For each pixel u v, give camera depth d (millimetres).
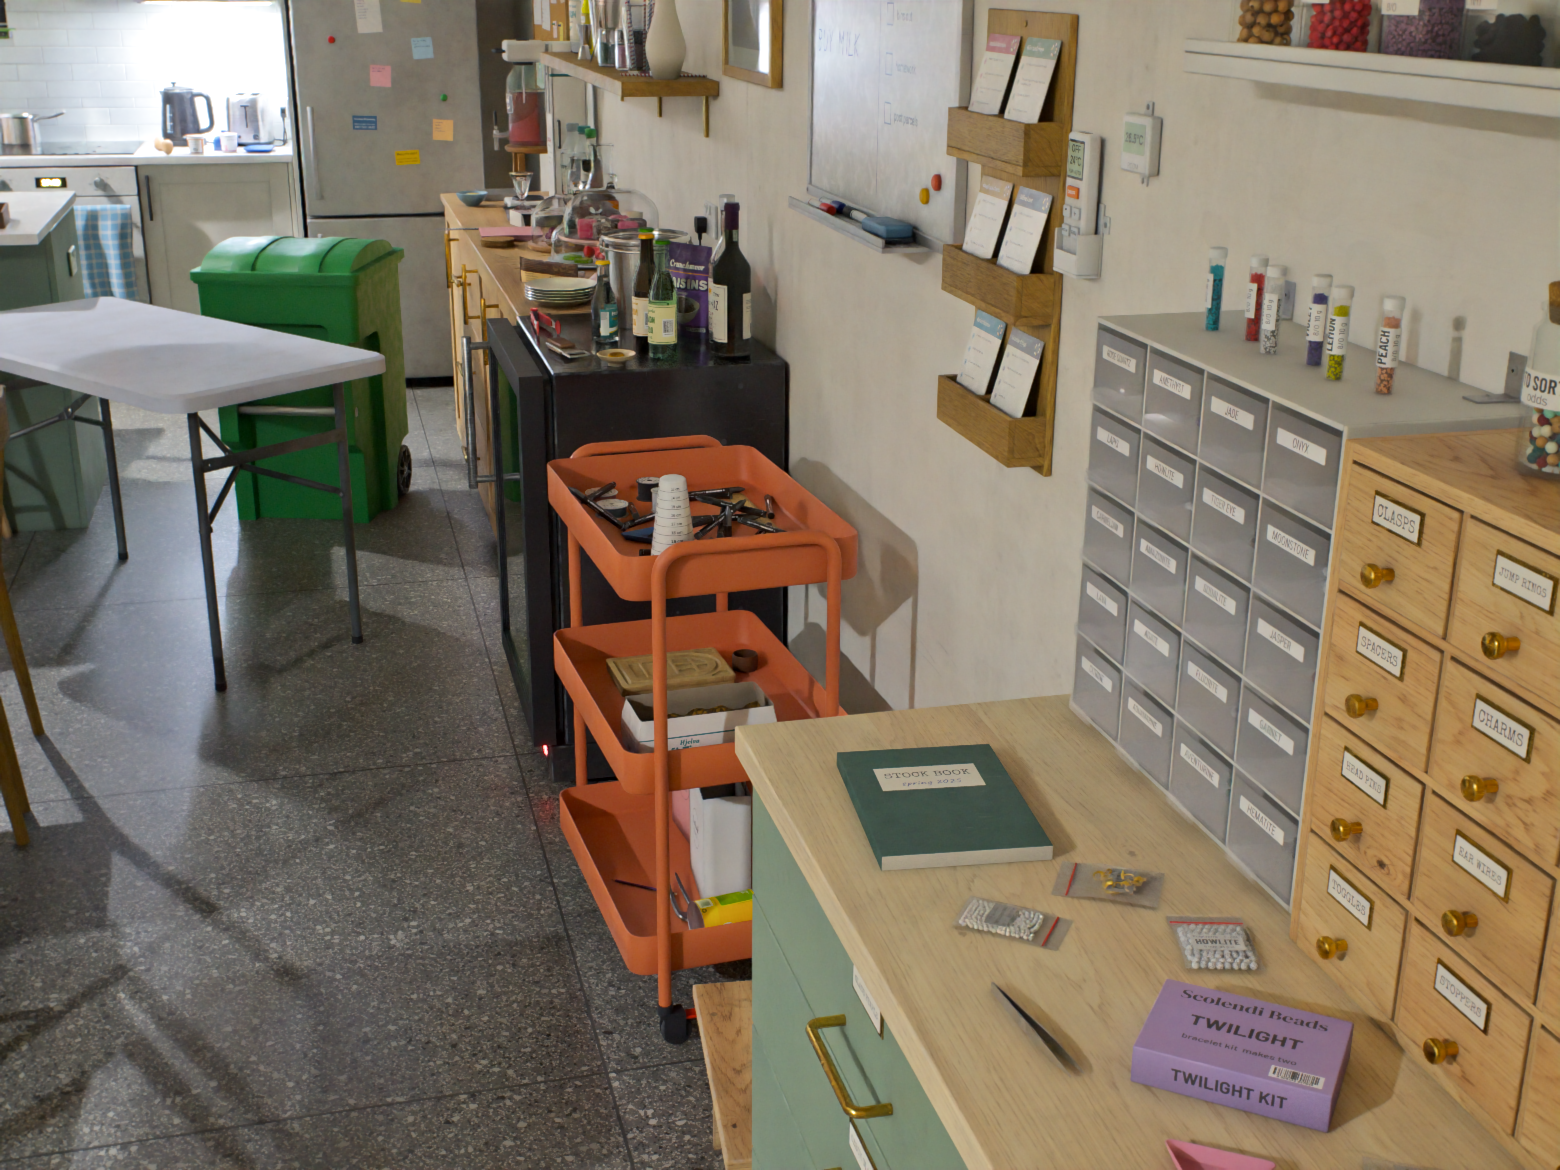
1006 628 2466
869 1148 1466
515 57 5418
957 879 1475
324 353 4252
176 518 5447
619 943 2838
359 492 5381
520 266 4318
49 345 4312
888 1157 1413
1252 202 1737
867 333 2988
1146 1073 1203
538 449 3409
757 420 3501
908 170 2677
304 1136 2594
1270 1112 1171
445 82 6786
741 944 2818
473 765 3790
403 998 2939
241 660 4349
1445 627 1164
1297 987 1324
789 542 2601
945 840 1510
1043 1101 1189
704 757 2691
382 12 6652
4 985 2971
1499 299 1387
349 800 3629
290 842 3455
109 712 4045
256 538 5265
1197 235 1850
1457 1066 1186
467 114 6844
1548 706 1070
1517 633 1090
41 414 5213
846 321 3102
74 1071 2743
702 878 2970
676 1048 2808
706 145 4077
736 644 3268
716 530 2897
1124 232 2015
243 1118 2634
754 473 3143
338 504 5433
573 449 3426
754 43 3515
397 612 4676
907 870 1489
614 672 3085
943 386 2457
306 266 5113
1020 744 1731
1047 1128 1161
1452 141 1429
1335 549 1282
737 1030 2414
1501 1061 1139
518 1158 2549
